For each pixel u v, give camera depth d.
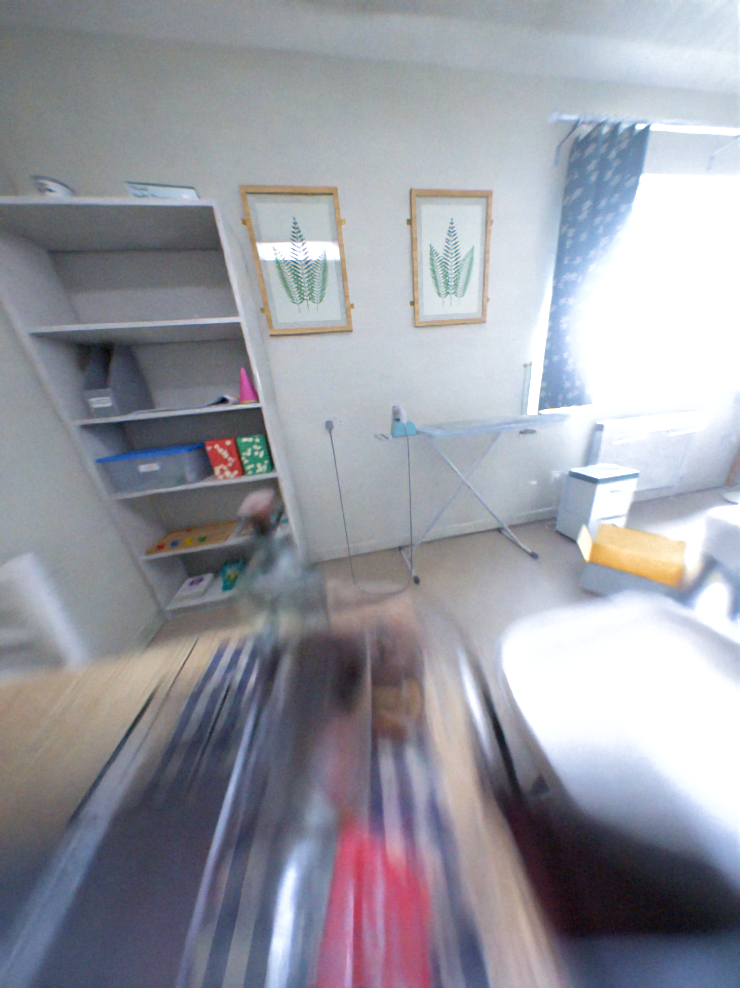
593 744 0.233
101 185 1.027
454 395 1.580
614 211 1.274
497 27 1.045
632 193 1.265
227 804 0.073
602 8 1.023
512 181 1.276
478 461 1.520
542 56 1.132
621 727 0.243
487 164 1.235
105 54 0.925
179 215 0.923
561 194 1.334
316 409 1.457
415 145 1.164
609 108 1.252
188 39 0.947
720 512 1.886
